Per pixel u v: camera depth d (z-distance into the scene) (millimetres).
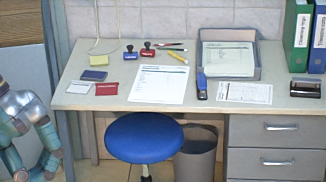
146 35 2788
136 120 2611
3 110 1271
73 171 2572
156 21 2745
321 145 2382
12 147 1327
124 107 2323
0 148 1300
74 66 2584
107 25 2772
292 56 2457
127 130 2550
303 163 2437
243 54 2621
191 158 2814
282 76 2479
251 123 2346
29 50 2715
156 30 2770
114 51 2691
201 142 3014
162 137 2503
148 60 2615
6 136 1292
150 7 2710
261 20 2708
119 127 2570
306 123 2329
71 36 2817
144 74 2514
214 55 2619
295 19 2366
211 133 2948
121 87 2431
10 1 3076
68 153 2506
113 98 2363
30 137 2971
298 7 2337
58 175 3103
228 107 2294
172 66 2566
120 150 2439
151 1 2692
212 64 2552
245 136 2382
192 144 3030
